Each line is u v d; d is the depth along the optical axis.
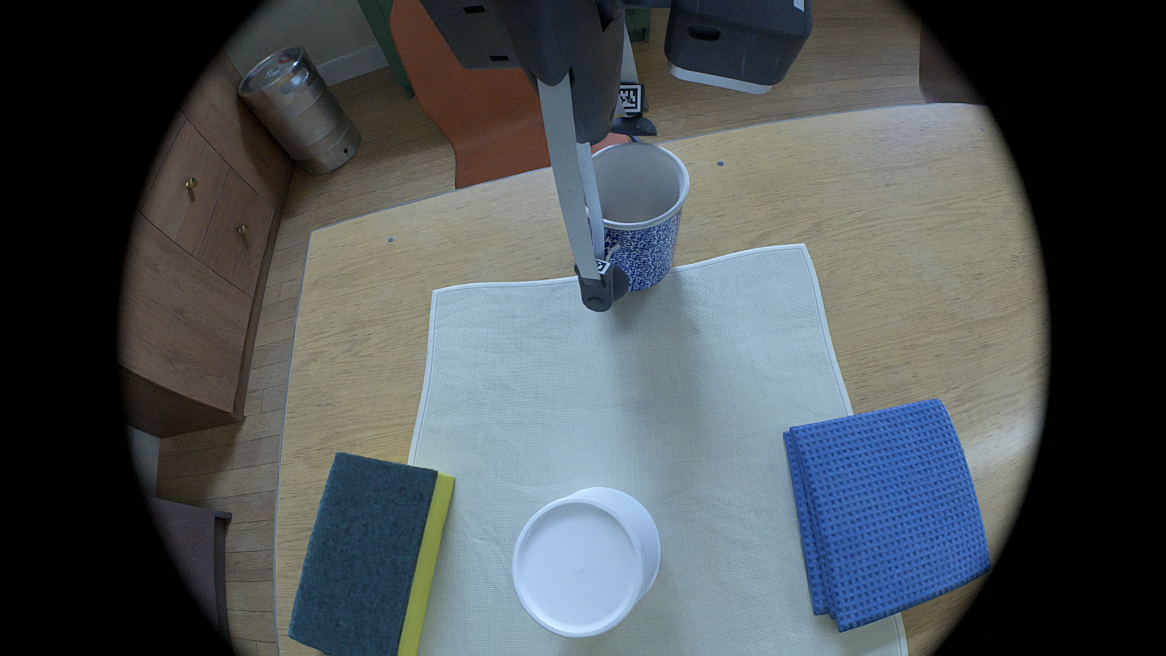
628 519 0.185
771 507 0.299
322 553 0.288
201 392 1.041
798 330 0.355
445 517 0.323
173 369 0.958
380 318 0.417
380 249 0.457
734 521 0.299
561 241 0.429
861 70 1.546
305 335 0.421
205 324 1.099
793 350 0.348
